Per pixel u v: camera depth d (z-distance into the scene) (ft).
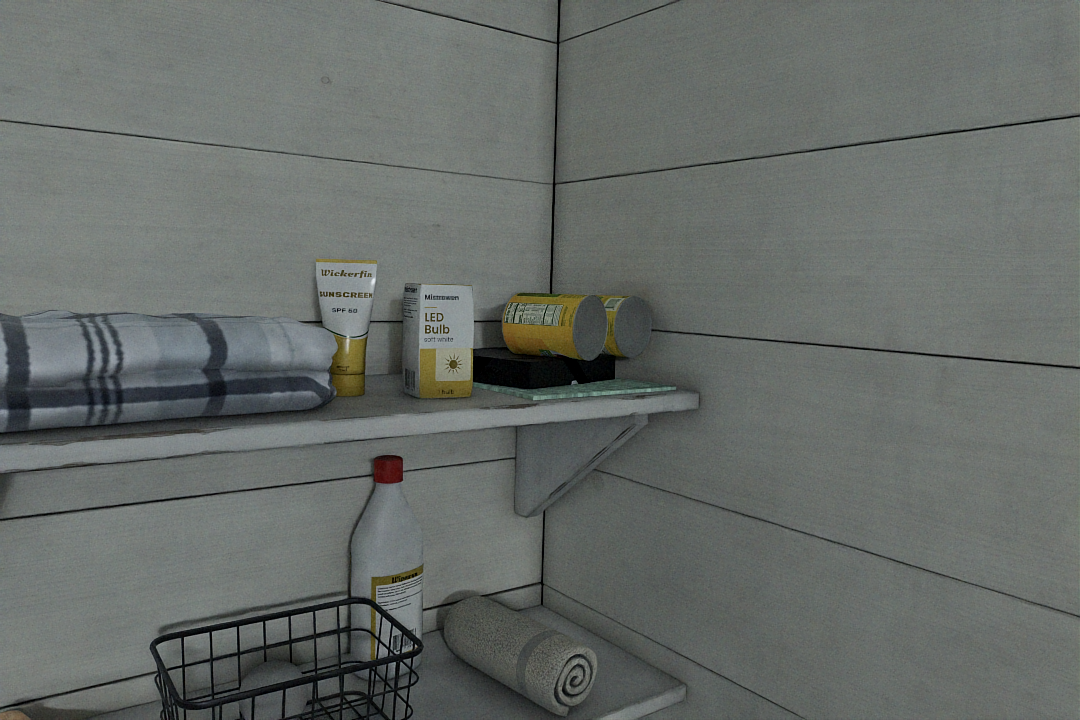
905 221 2.558
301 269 3.299
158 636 3.107
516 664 3.134
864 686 2.717
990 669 2.388
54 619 2.899
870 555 2.686
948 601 2.481
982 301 2.379
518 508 3.973
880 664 2.668
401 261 3.549
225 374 2.313
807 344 2.868
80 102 2.802
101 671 3.003
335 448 3.451
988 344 2.369
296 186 3.257
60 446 1.975
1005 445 2.335
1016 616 2.326
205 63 3.020
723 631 3.200
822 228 2.796
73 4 2.765
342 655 3.521
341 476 3.478
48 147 2.762
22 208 2.735
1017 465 2.311
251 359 2.312
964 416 2.425
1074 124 2.175
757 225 3.015
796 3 2.848
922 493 2.536
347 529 3.515
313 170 3.291
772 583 3.004
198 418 2.313
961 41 2.401
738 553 3.128
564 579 4.004
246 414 2.402
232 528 3.232
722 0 3.110
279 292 3.256
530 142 3.876
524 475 3.923
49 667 2.903
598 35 3.684
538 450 3.826
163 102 2.950
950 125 2.435
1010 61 2.295
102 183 2.864
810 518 2.864
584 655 3.114
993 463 2.363
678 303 3.345
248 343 2.310
